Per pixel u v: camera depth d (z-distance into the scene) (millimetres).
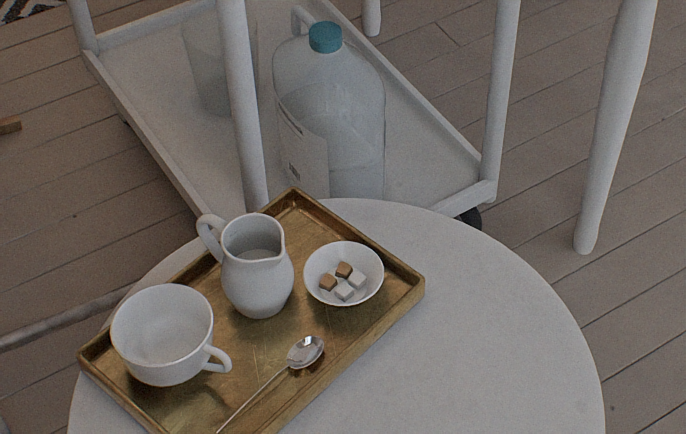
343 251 1142
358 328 1100
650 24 1373
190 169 1663
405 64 2021
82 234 1737
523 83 1992
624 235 1758
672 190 1825
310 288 1101
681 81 2004
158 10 2109
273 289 1063
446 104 1952
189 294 1053
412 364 1080
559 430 1036
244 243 1098
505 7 1382
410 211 1213
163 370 998
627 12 1360
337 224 1169
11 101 1934
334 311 1113
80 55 2020
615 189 1824
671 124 1929
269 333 1094
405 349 1092
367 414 1042
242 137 1251
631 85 1441
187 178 1650
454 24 2100
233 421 1028
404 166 1676
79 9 1743
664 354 1609
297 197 1197
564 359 1088
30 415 1524
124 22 2083
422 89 1977
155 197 1792
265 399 1044
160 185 1809
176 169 1632
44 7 2098
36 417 1522
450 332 1106
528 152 1877
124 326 1044
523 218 1777
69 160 1843
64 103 1933
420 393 1059
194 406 1038
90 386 1058
